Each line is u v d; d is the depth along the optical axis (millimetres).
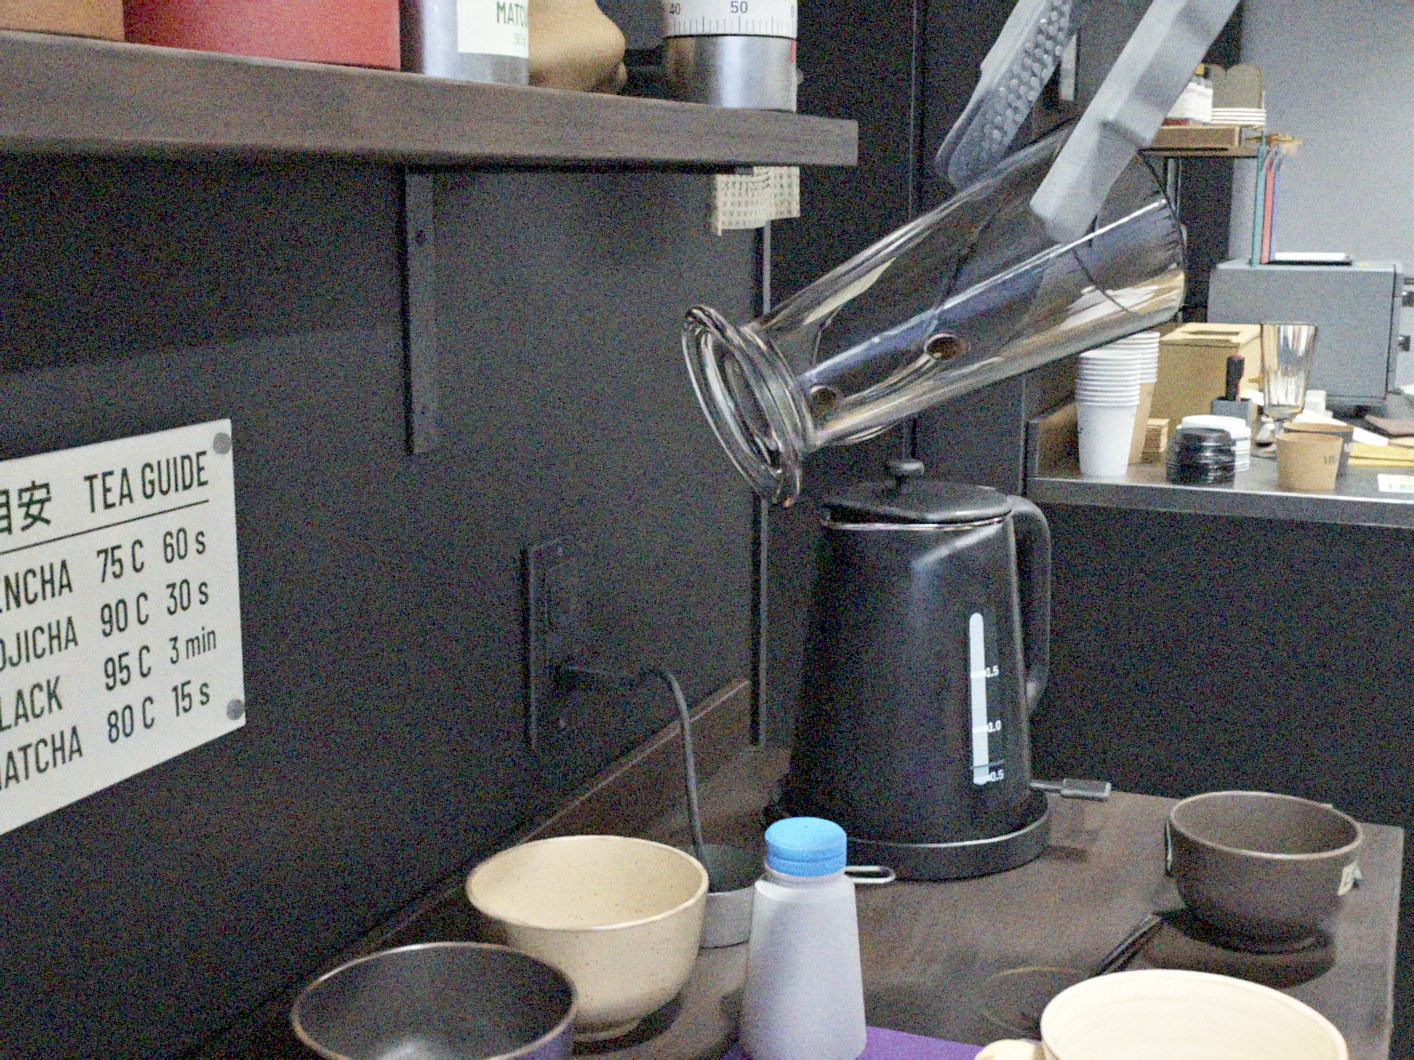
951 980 946
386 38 491
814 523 2262
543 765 1054
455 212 912
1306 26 4012
